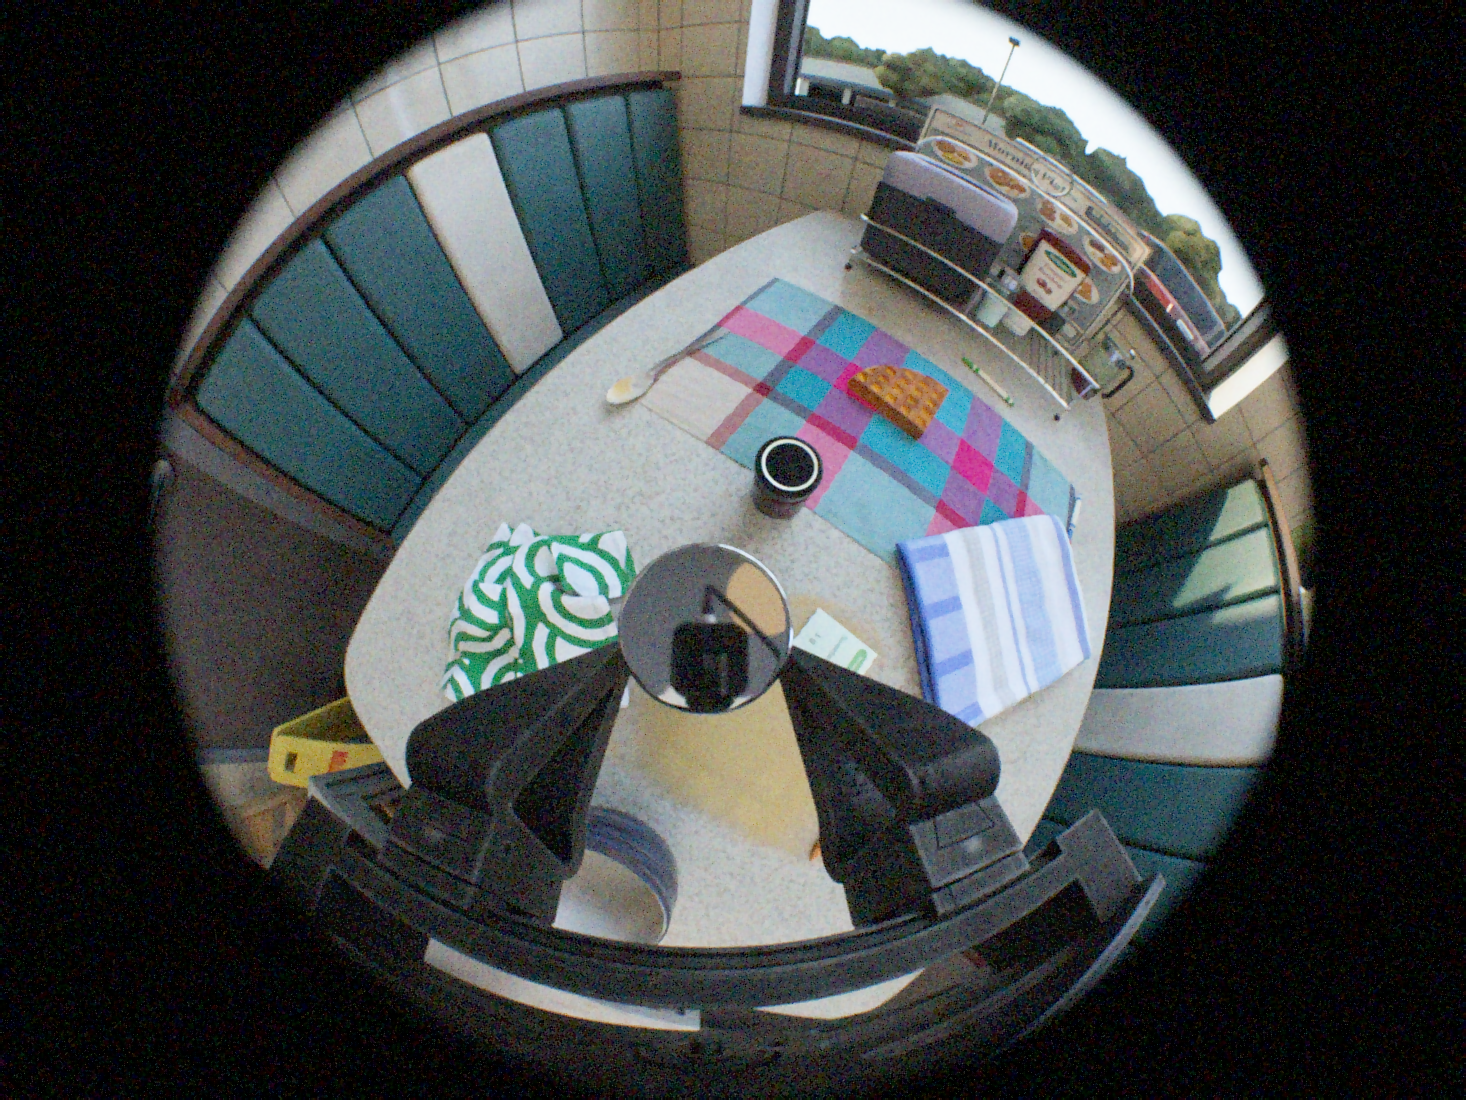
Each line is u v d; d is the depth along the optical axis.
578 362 0.308
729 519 0.263
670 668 0.085
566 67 0.177
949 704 0.206
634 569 0.246
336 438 0.316
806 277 0.380
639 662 0.085
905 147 0.307
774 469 0.219
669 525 0.259
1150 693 0.283
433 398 0.476
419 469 0.526
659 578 0.092
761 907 0.165
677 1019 0.089
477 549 0.242
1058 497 0.298
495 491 0.259
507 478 0.264
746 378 0.308
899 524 0.270
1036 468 0.308
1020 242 0.298
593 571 0.241
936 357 0.348
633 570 0.245
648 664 0.085
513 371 0.630
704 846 0.184
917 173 0.216
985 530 0.260
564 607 0.206
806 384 0.309
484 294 0.438
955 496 0.284
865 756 0.053
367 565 0.574
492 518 0.252
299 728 0.286
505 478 0.264
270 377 0.147
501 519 0.252
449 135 0.159
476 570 0.235
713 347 0.320
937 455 0.296
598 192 0.456
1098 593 0.264
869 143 0.342
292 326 0.146
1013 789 0.197
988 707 0.203
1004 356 0.374
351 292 0.213
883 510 0.273
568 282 0.581
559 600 0.204
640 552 0.251
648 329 0.326
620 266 0.662
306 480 0.282
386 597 0.219
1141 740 0.249
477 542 0.244
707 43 0.203
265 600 0.269
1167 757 0.171
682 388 0.300
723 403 0.297
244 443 0.137
